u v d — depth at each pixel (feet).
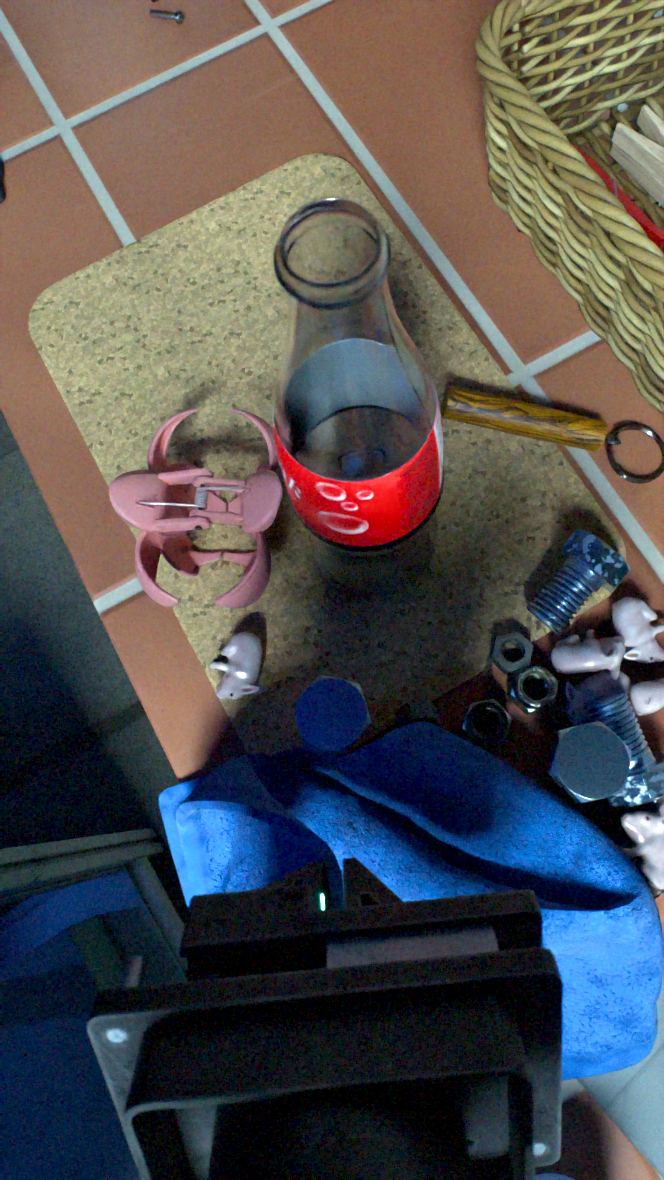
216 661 1.122
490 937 0.579
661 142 1.262
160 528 1.062
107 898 3.250
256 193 1.378
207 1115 0.590
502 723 1.067
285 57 1.471
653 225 1.206
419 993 0.541
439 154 1.388
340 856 1.025
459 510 1.195
